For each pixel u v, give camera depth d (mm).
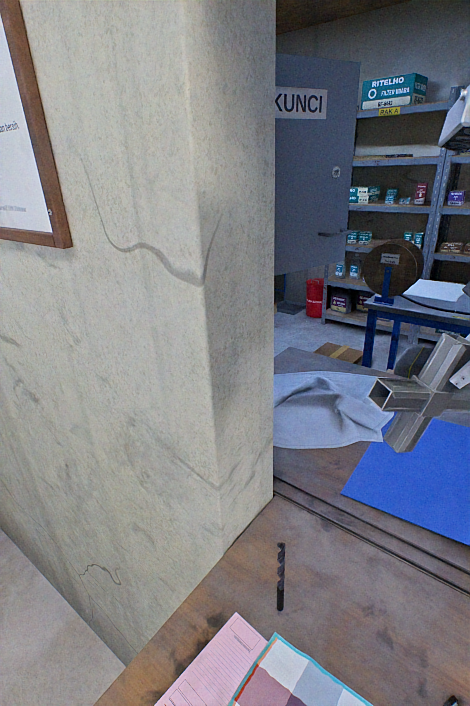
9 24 447
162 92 373
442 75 3038
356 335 3755
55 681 1311
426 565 595
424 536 640
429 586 566
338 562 605
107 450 762
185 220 415
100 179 476
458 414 935
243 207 459
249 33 399
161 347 527
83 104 446
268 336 577
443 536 639
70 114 466
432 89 3108
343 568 596
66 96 459
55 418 873
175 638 517
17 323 806
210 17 356
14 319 808
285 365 1191
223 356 499
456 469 758
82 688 1291
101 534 975
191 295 453
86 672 1331
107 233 507
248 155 443
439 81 3063
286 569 598
